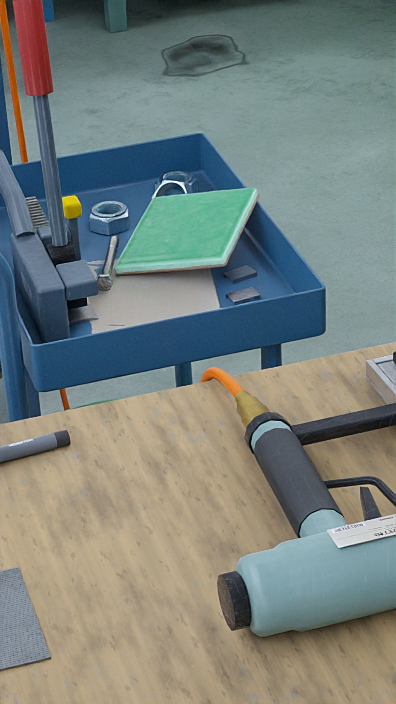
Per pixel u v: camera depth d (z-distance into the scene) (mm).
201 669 1199
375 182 3709
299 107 4078
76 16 4689
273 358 1684
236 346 1639
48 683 1194
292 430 1406
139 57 4405
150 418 1476
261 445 1373
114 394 3027
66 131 4024
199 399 1498
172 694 1178
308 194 3674
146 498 1376
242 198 1799
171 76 4284
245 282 1757
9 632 1240
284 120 4017
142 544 1325
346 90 4153
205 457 1421
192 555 1310
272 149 3881
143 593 1273
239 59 4360
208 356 1635
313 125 3984
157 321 1599
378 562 1202
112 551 1319
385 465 1399
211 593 1270
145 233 1810
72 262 1682
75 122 4066
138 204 1924
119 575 1293
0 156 1817
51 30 4605
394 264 3387
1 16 2244
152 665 1205
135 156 1953
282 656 1206
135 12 4693
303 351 3121
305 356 3106
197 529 1338
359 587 1198
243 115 4054
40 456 1434
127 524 1347
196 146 1970
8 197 1750
